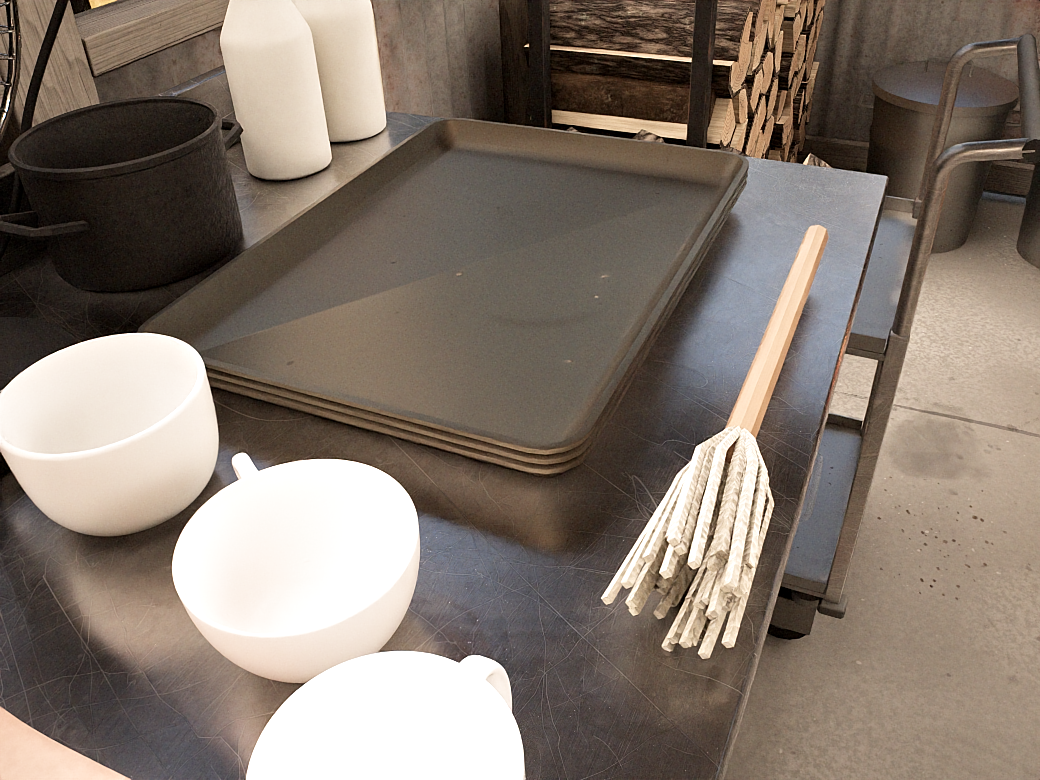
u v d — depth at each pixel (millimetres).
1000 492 1764
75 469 434
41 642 434
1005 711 1367
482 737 273
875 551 1652
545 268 693
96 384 525
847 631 1508
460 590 454
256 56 815
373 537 449
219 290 655
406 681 291
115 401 536
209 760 380
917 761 1308
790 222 777
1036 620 1506
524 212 776
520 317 636
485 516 497
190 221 710
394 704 284
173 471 465
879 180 844
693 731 385
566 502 504
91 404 529
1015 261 2522
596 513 496
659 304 598
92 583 465
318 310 654
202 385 478
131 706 403
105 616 447
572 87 1698
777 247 740
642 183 817
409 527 418
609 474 521
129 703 405
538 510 499
